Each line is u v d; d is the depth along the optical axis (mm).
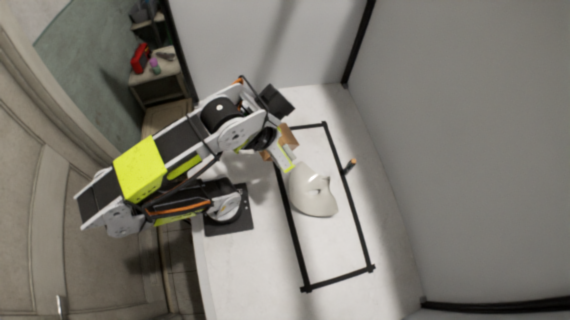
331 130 791
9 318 151
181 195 415
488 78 281
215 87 784
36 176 452
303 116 811
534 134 202
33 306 263
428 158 509
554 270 136
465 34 300
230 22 563
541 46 141
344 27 650
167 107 1254
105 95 888
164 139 294
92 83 765
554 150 162
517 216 248
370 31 627
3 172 292
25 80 360
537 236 193
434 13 357
